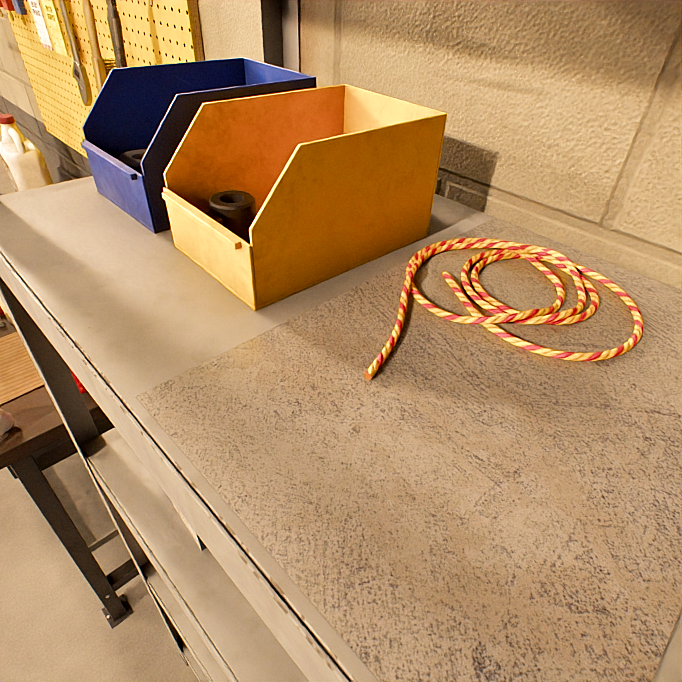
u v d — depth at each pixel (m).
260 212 0.343
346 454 0.280
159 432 0.286
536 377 0.342
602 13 0.413
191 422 0.292
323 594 0.218
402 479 0.268
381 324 0.382
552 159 0.494
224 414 0.299
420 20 0.534
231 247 0.372
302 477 0.266
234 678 0.540
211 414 0.298
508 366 0.350
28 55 1.461
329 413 0.304
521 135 0.507
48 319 0.373
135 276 0.418
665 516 0.259
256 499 0.254
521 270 0.463
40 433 0.912
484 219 0.553
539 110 0.483
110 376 0.320
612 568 0.235
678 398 0.333
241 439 0.284
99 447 0.775
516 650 0.204
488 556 0.236
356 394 0.319
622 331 0.392
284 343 0.357
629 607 0.220
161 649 1.395
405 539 0.241
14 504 1.726
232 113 0.434
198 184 0.446
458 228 0.530
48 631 1.415
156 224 0.478
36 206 0.517
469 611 0.215
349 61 0.628
